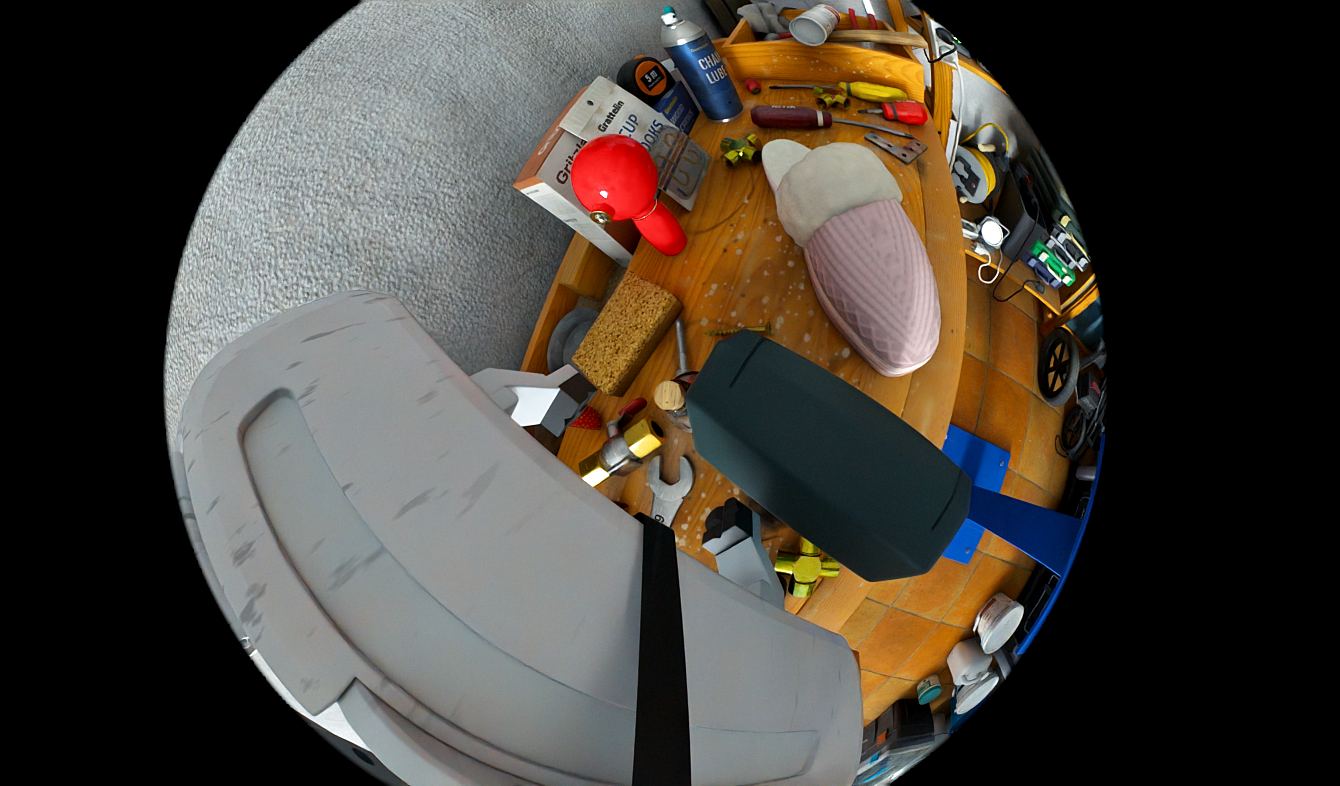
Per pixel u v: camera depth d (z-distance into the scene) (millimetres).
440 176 226
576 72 264
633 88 229
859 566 54
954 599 387
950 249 128
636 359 262
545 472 53
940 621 388
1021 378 378
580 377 101
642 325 251
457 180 244
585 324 391
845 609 142
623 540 51
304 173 90
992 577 285
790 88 217
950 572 450
